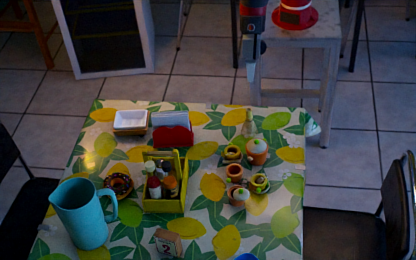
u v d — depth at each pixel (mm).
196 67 3374
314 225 1959
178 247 1539
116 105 2049
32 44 3672
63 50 3599
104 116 2011
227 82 3253
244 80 3255
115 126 1900
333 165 2743
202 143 1879
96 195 1508
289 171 1764
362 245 1887
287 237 1589
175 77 3320
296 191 1705
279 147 1841
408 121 2922
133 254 1586
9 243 1998
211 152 1847
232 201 1657
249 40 1734
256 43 1733
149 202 1646
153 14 3825
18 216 2082
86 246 1587
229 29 3633
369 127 2911
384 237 1911
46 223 1686
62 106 3205
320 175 2704
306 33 2364
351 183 2655
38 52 3602
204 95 3185
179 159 1639
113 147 1896
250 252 1563
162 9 3862
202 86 3243
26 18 3905
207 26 3676
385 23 3558
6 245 1993
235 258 1500
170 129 1824
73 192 1573
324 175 2702
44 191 2160
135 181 1780
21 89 3343
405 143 2813
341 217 1976
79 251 1606
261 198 1695
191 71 3350
